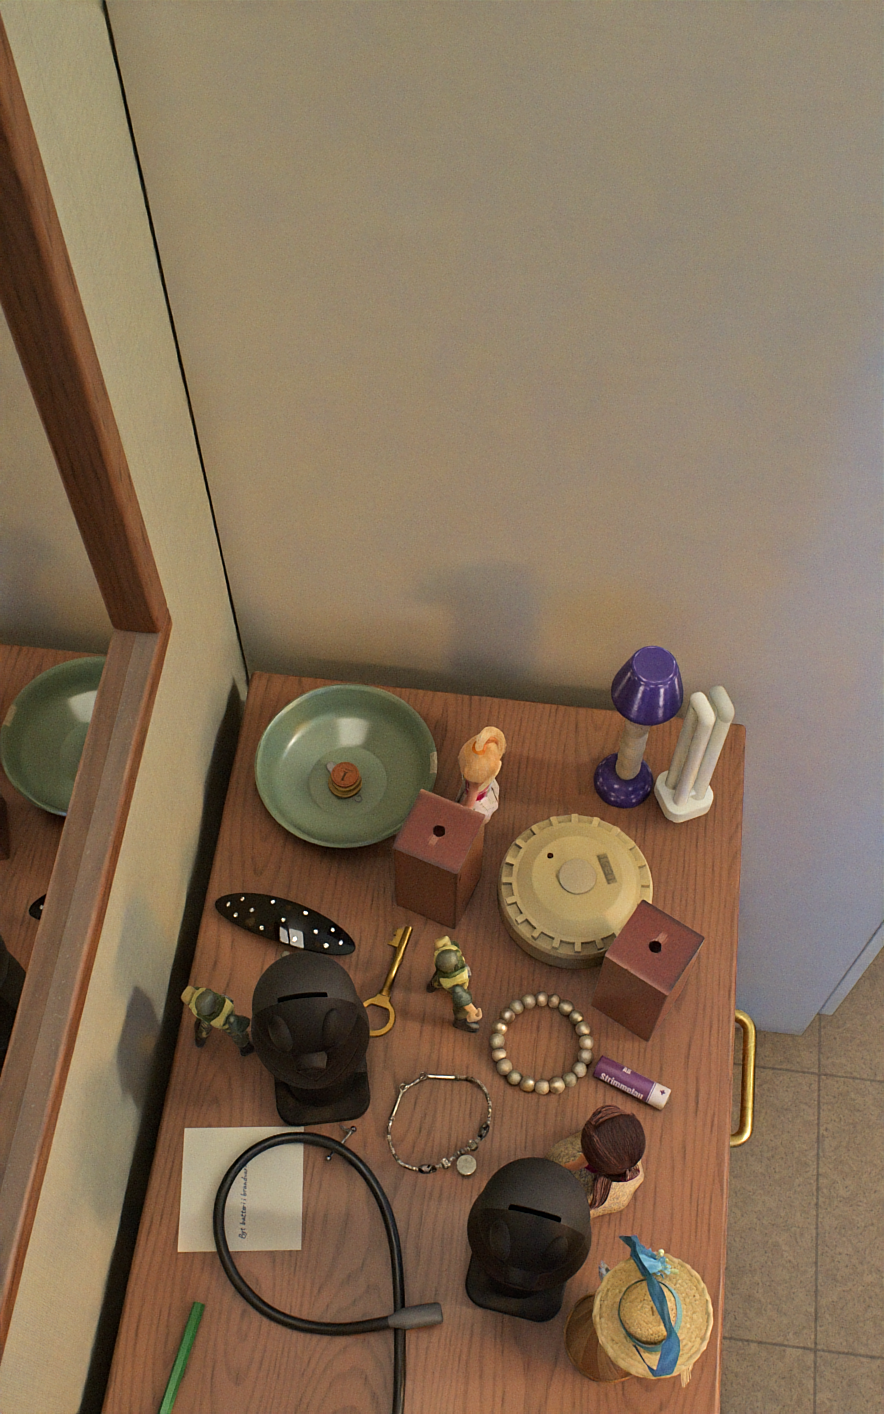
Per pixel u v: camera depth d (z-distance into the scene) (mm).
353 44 709
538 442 945
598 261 808
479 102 729
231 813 1130
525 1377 960
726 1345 1718
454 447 959
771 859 1438
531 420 927
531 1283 845
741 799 1137
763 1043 1871
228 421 963
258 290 858
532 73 711
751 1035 1137
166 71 735
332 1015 889
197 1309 971
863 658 1115
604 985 1020
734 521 991
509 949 1084
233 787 1139
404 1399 950
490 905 1099
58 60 659
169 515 940
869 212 759
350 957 1081
